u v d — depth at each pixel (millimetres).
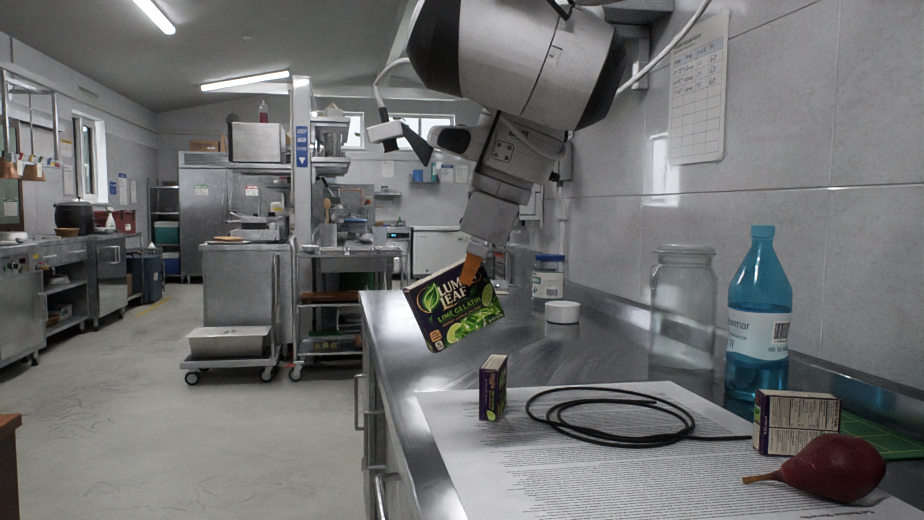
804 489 606
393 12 6977
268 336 4569
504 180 591
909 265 834
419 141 613
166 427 3243
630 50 1613
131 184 8522
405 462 697
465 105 10559
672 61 1405
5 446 1137
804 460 605
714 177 1261
